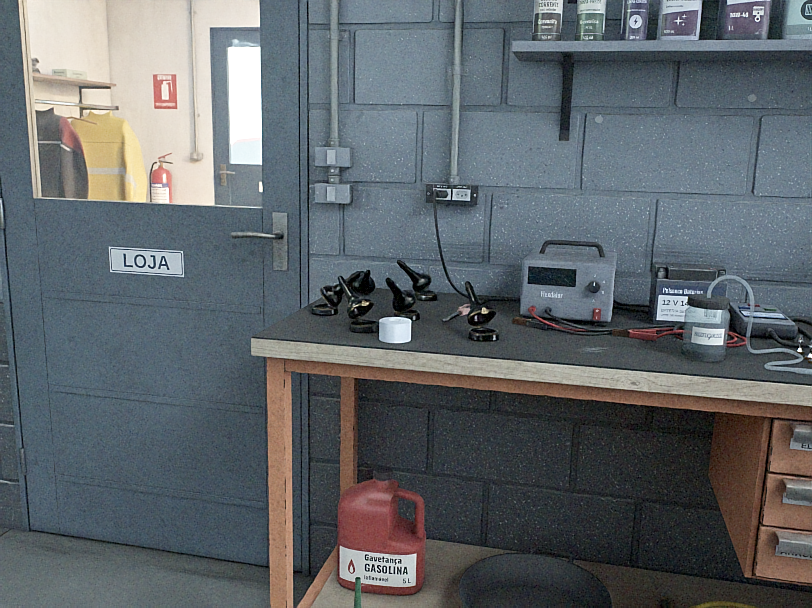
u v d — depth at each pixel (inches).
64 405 94.19
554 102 73.92
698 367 54.41
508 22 73.59
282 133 80.84
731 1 63.34
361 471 86.55
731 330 65.84
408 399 83.50
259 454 89.17
